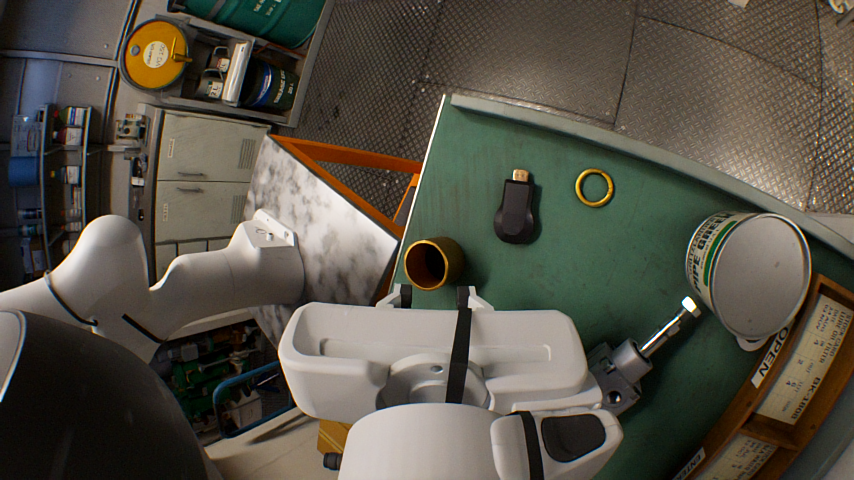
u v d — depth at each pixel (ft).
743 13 2.055
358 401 0.508
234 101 4.697
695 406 0.649
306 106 5.997
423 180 1.119
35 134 2.426
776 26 1.801
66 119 2.966
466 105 0.941
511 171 0.954
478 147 1.005
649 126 3.014
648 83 2.955
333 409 0.523
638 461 0.731
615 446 0.325
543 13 3.520
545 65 3.601
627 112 3.137
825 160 1.684
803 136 1.862
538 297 0.928
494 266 0.999
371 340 0.601
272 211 1.984
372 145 5.105
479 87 4.094
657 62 2.854
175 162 4.583
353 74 5.282
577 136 0.785
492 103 0.897
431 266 1.121
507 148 0.956
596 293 0.835
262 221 2.007
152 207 4.459
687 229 0.689
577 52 3.366
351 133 5.343
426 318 0.675
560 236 0.887
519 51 3.757
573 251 0.868
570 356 0.555
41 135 2.548
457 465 0.287
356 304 1.609
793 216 0.456
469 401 0.542
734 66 2.302
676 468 0.651
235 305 1.498
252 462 3.162
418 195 1.134
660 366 0.725
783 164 2.086
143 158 4.146
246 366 7.095
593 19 3.191
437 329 0.642
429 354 0.515
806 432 0.336
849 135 1.369
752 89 2.213
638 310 0.768
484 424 0.352
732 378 0.589
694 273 0.609
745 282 0.437
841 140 1.474
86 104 3.549
